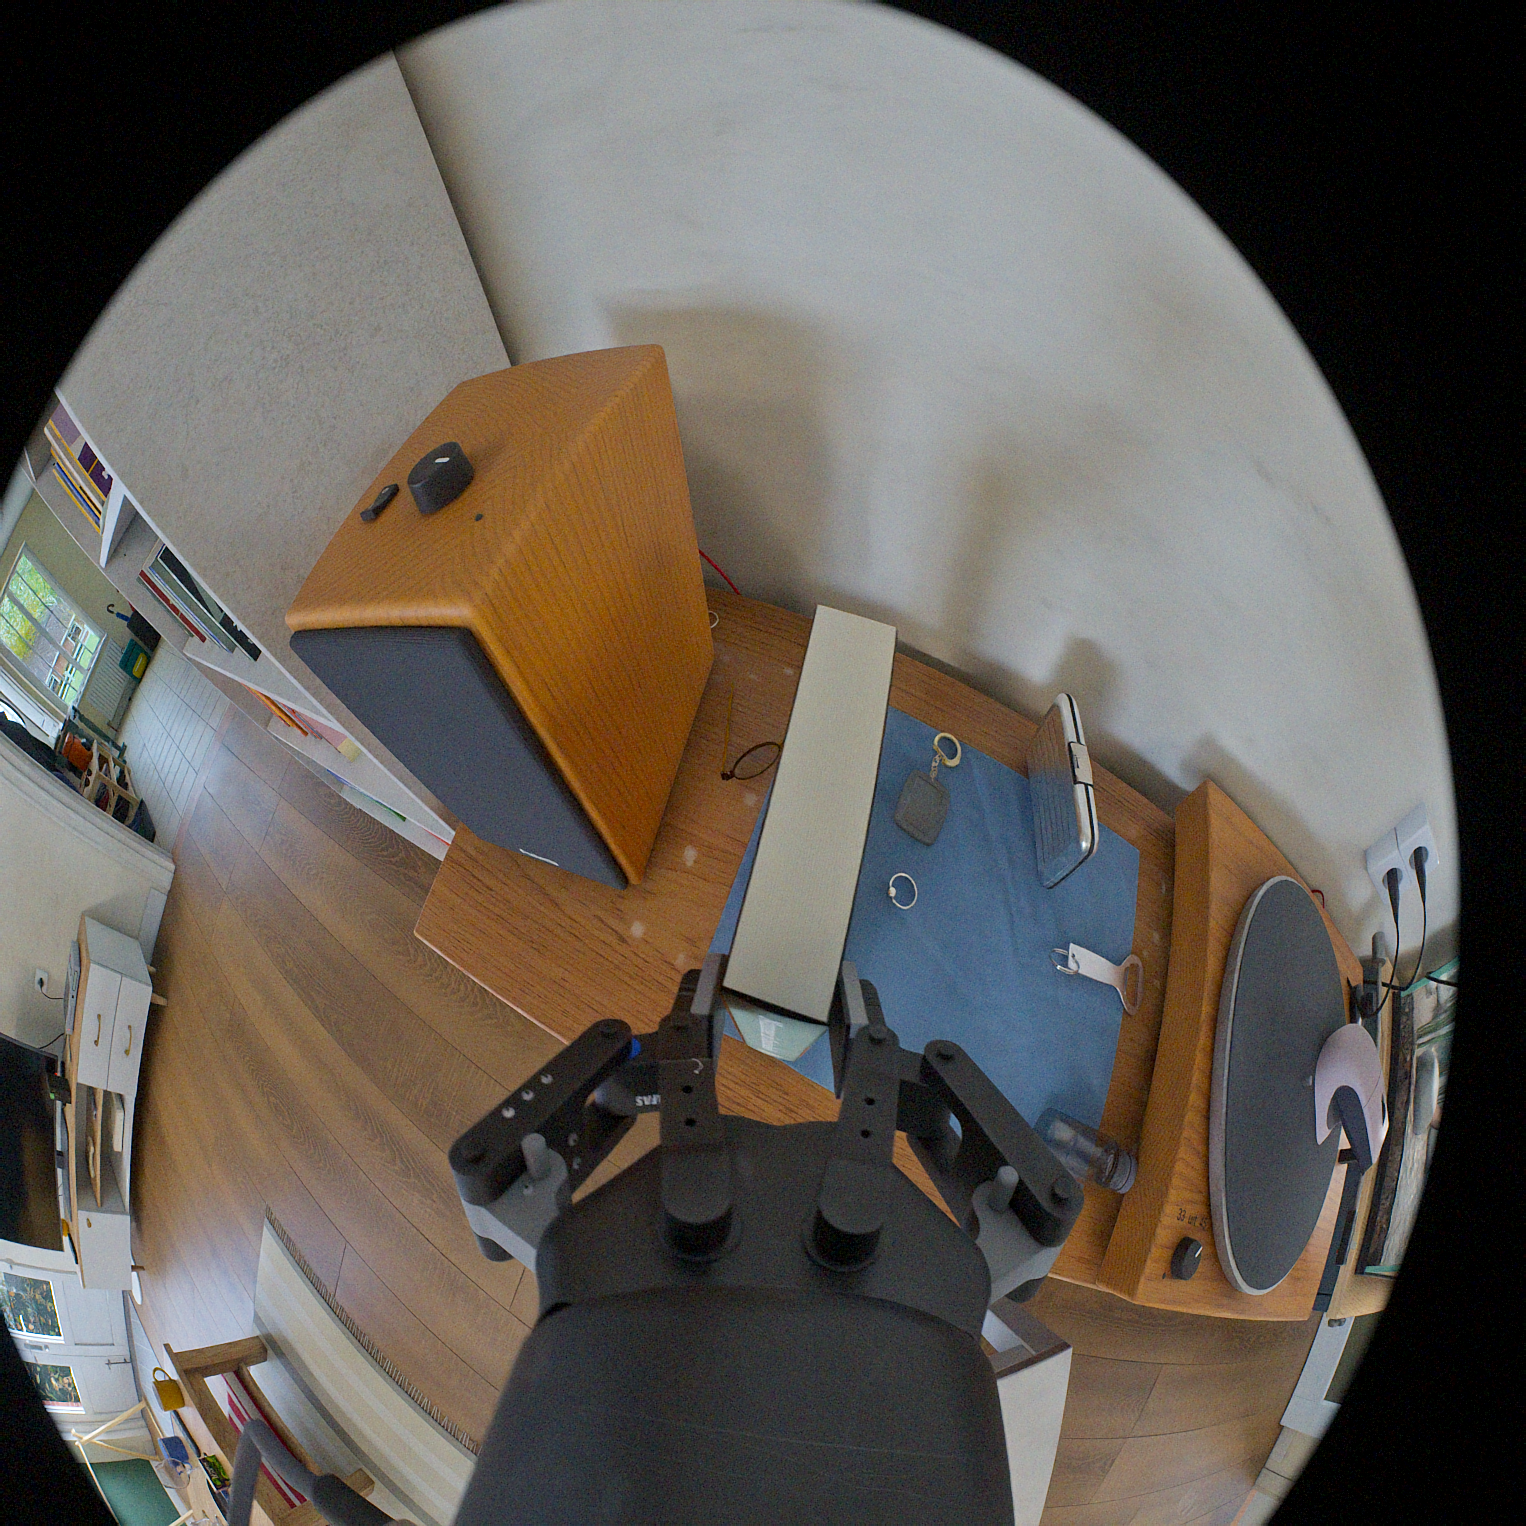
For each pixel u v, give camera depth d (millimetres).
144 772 1812
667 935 368
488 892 399
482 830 363
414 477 153
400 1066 1034
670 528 263
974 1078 109
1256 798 258
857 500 341
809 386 271
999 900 336
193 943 1287
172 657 2164
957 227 114
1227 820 242
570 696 217
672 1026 134
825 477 337
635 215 176
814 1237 77
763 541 429
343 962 1127
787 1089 331
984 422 224
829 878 154
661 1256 77
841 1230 70
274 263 75
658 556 260
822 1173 91
